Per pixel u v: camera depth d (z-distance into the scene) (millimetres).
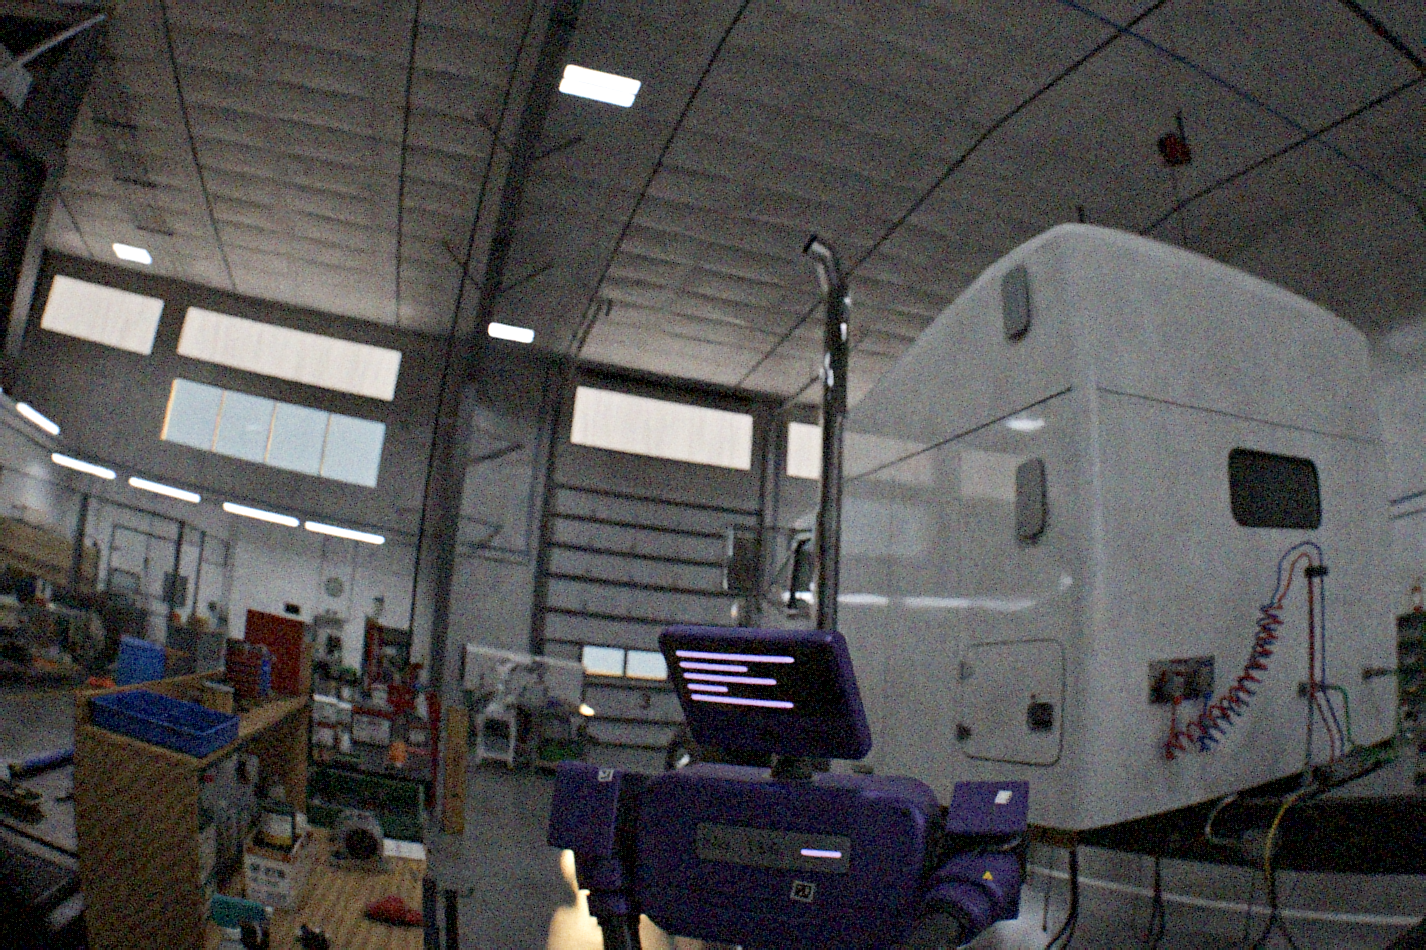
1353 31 6751
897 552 3887
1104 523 2796
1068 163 9986
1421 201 8559
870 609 3996
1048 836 2482
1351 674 3113
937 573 3541
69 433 11034
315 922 1430
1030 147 9754
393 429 13720
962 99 9066
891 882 1149
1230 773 2656
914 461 3924
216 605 11246
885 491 4117
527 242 11795
